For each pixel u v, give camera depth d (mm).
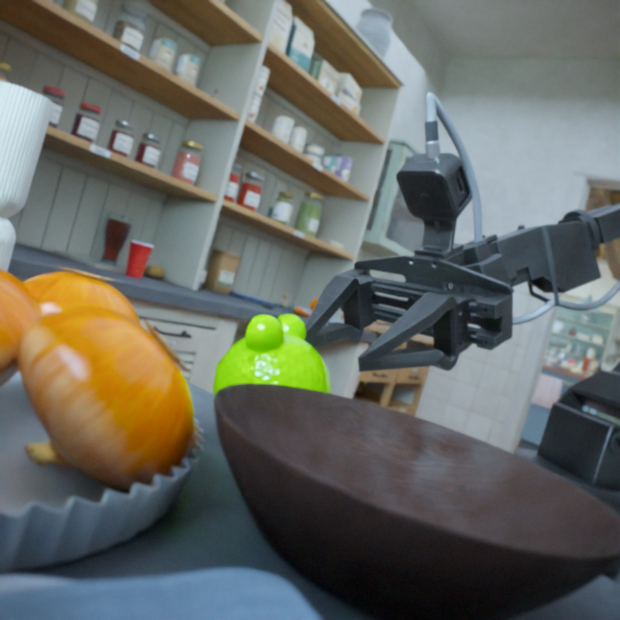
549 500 250
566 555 150
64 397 194
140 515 188
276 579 144
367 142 2787
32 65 1617
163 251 2085
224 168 1953
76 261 1709
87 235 1908
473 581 154
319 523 168
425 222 443
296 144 2263
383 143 2722
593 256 487
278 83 2310
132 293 1481
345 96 2463
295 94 2387
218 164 1975
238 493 268
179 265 2019
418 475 299
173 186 1834
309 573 194
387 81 2683
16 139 541
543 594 160
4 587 123
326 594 193
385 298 474
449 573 154
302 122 2640
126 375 203
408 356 367
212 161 1997
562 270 481
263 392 292
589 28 2823
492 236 481
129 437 198
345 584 180
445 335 383
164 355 227
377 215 2860
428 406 3441
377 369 362
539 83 3289
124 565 177
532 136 3277
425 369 3391
